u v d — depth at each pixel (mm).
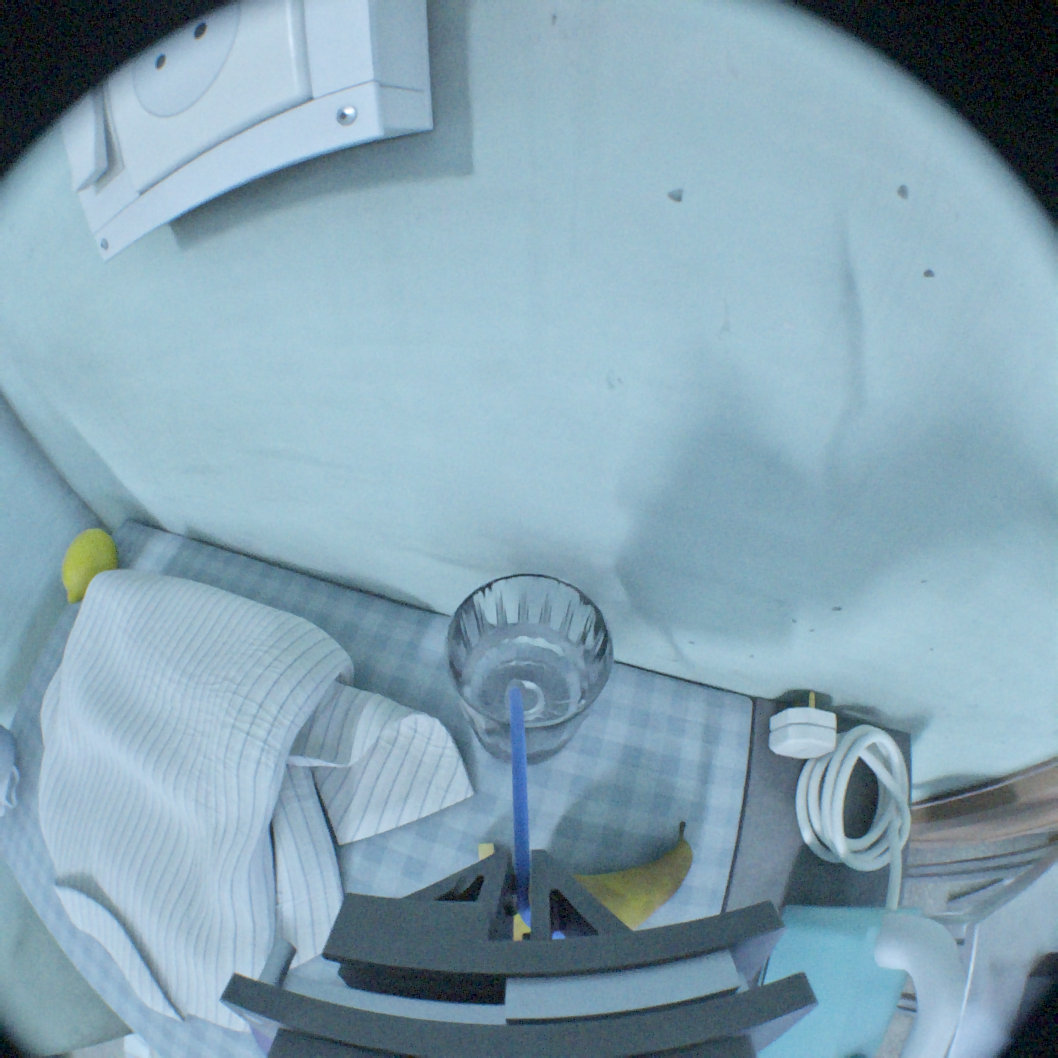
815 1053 94
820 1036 100
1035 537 79
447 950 56
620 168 65
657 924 207
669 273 88
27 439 295
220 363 159
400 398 159
